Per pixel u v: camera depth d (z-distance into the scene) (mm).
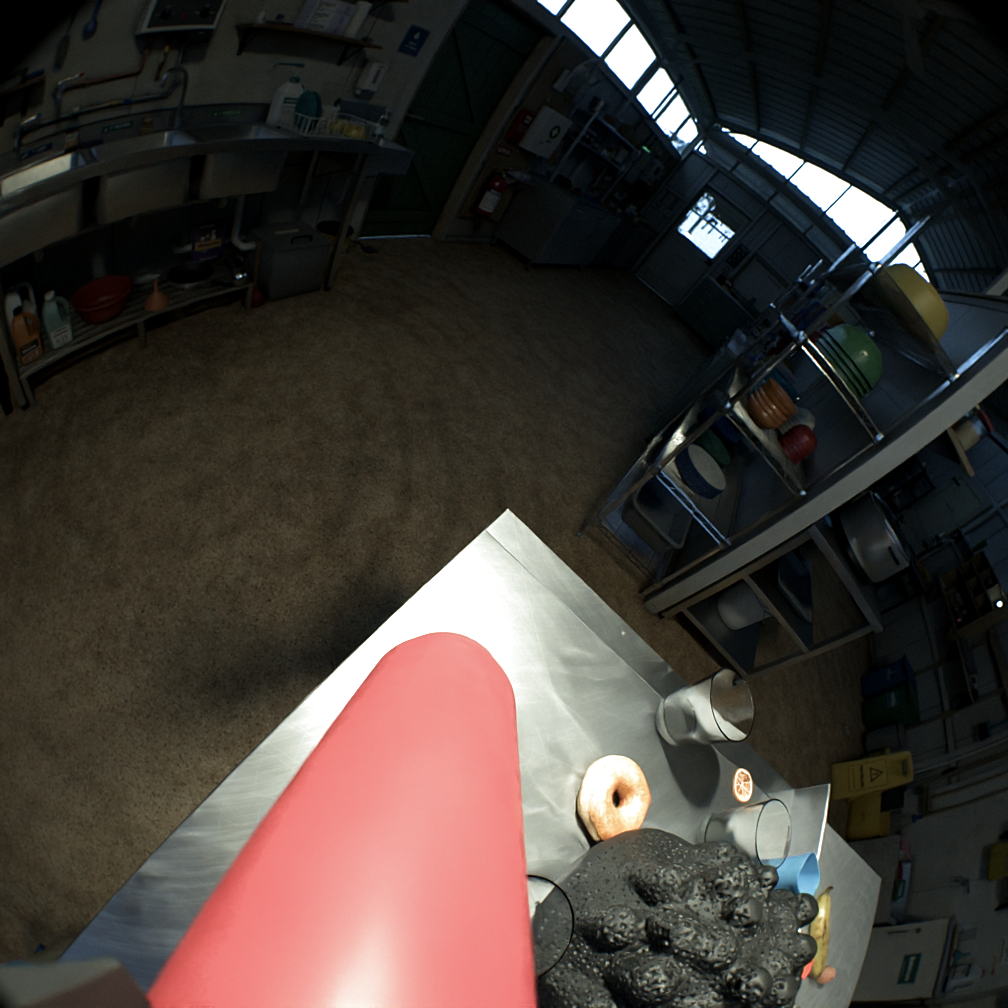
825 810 437
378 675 103
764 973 135
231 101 783
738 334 2712
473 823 56
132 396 1079
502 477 1842
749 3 857
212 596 998
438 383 1958
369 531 1382
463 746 75
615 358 3275
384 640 355
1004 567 2220
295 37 660
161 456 1073
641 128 3054
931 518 3588
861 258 4040
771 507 1454
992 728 1519
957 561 2916
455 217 2869
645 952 187
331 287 1958
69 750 548
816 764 2013
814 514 1217
